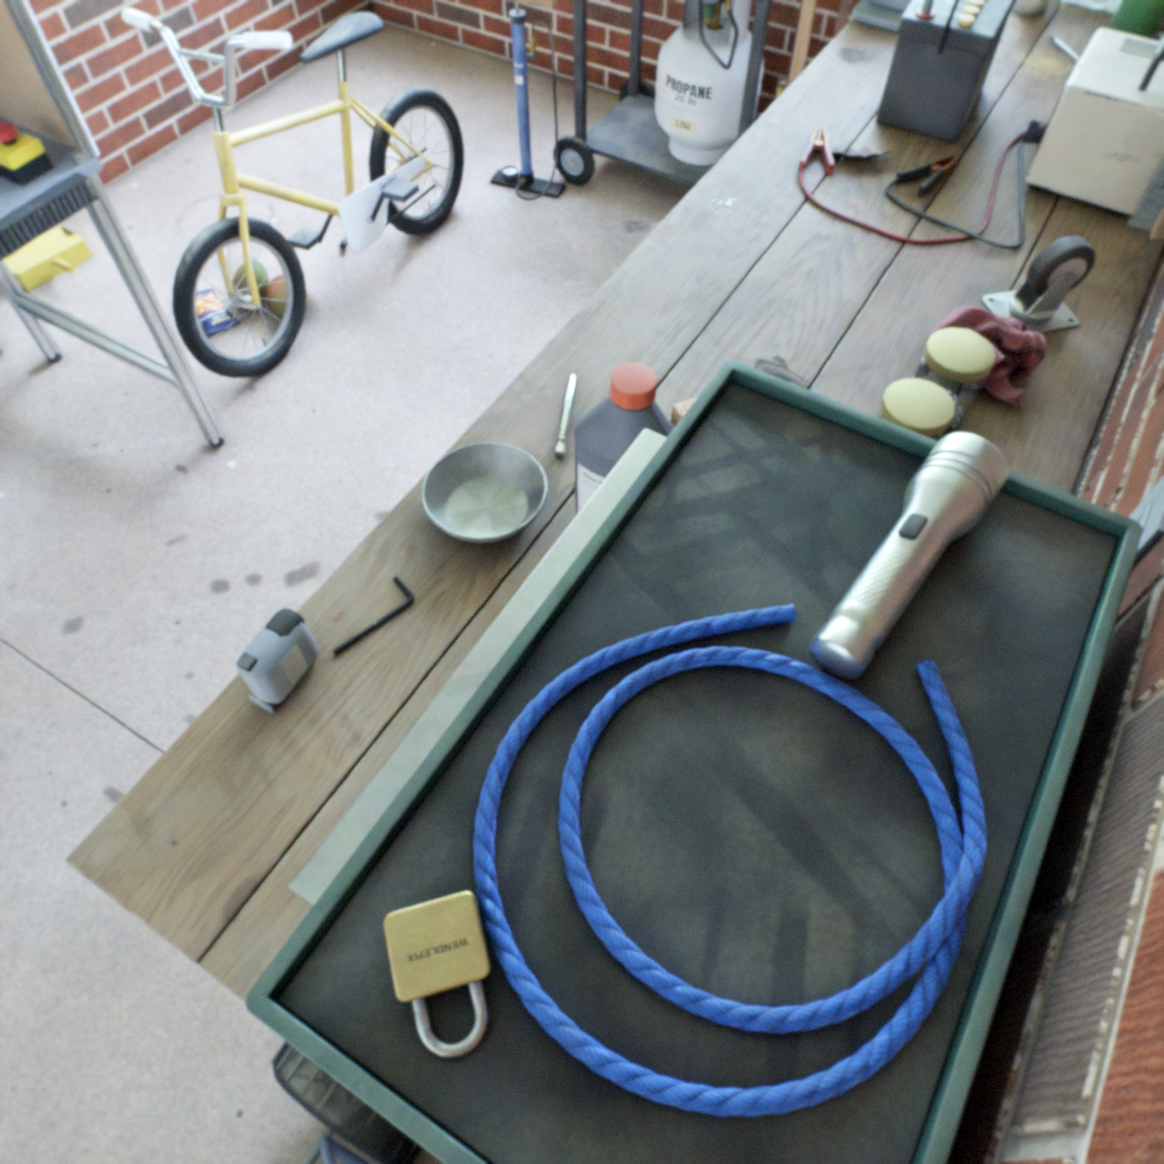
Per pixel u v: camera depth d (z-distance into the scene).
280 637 0.760
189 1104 1.373
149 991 1.465
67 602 1.904
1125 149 1.158
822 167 1.295
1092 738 0.481
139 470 2.119
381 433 2.189
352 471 2.118
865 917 0.388
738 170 1.290
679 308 1.113
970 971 0.375
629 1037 0.361
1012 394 0.998
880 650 0.465
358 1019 0.365
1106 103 1.132
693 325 1.094
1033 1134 0.329
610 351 1.067
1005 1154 0.343
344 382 2.292
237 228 2.058
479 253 2.602
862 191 1.261
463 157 2.637
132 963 1.490
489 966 0.363
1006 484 0.524
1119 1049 0.292
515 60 2.470
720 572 0.493
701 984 0.373
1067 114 1.165
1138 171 1.169
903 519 0.478
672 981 0.365
